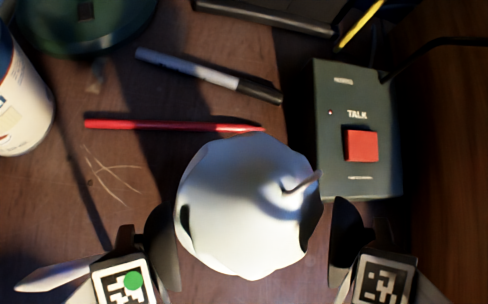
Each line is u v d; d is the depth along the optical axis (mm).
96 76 250
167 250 105
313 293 249
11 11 279
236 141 131
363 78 279
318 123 257
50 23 229
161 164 245
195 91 272
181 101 266
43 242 200
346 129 264
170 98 264
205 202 116
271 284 241
